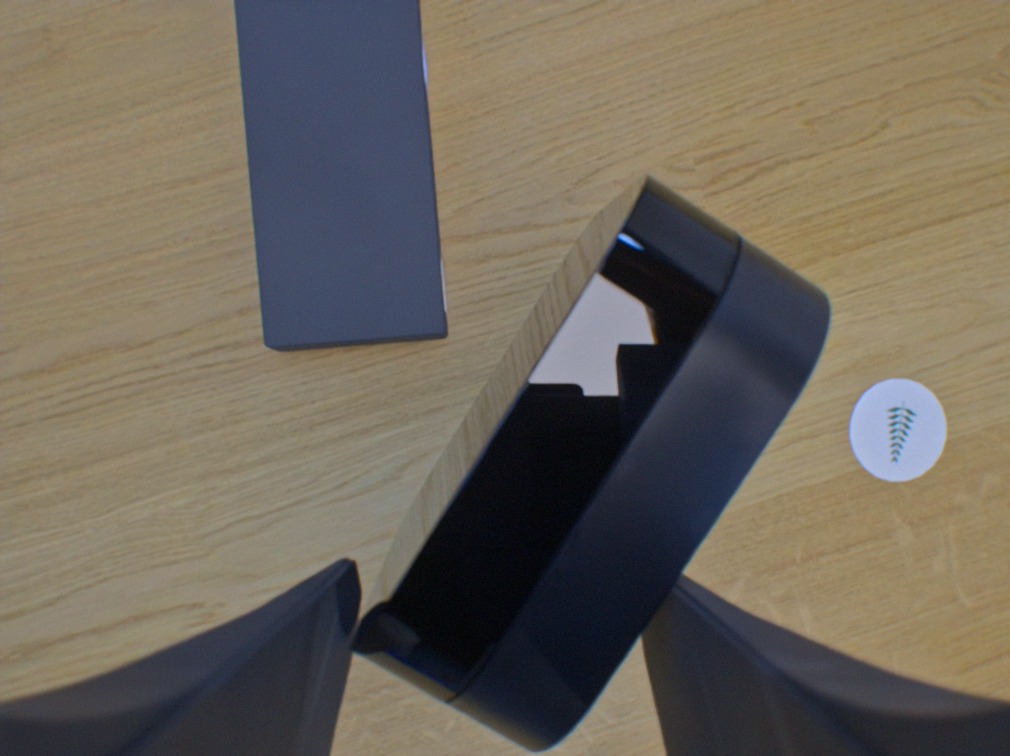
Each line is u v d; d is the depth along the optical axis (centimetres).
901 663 29.9
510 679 11.4
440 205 28.1
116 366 27.0
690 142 29.0
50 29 26.8
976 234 30.1
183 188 27.2
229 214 27.4
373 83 25.7
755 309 11.0
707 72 29.1
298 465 27.7
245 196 27.4
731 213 29.2
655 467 11.0
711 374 10.9
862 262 29.7
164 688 7.0
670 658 11.7
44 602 26.8
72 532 26.9
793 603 29.5
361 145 25.6
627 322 10.7
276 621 9.6
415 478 28.1
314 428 27.7
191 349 27.3
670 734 11.8
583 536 11.1
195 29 27.3
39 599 26.8
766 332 10.9
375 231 25.7
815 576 29.6
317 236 25.5
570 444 10.9
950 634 30.1
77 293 26.9
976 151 30.1
